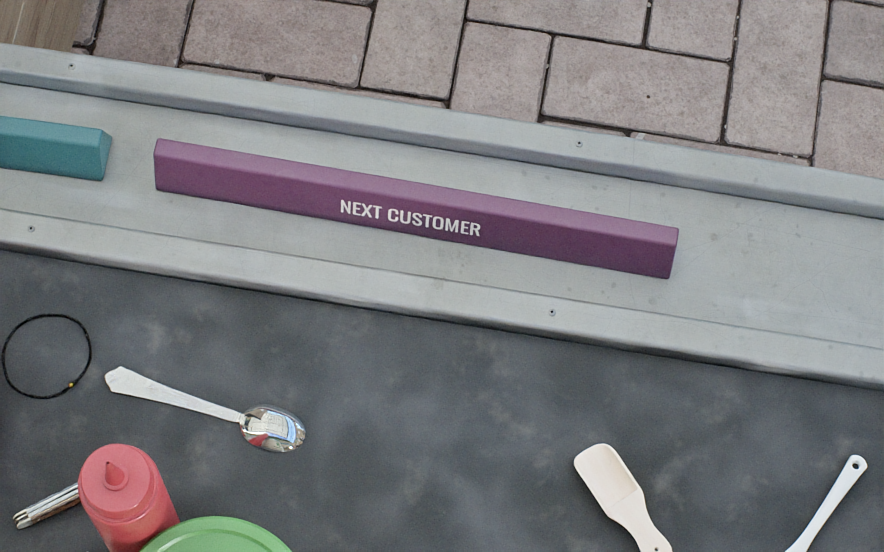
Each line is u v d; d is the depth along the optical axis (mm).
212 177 1682
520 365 1655
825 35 2709
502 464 1630
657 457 1632
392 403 1645
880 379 1641
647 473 1628
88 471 1449
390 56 2690
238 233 1696
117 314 1667
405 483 1625
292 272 1666
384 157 1717
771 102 2674
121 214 1701
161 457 1631
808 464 1631
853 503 1621
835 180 1693
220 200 1702
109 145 1713
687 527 1615
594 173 1714
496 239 1681
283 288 1665
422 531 1613
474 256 1690
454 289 1662
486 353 1658
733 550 1609
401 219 1681
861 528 1614
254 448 1633
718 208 1704
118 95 1727
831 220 1702
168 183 1697
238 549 1495
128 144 1720
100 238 1675
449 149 1720
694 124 2663
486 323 1661
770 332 1653
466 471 1628
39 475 1625
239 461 1630
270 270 1667
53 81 1722
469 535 1612
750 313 1676
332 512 1618
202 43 2695
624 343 1652
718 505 1620
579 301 1660
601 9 2712
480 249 1692
